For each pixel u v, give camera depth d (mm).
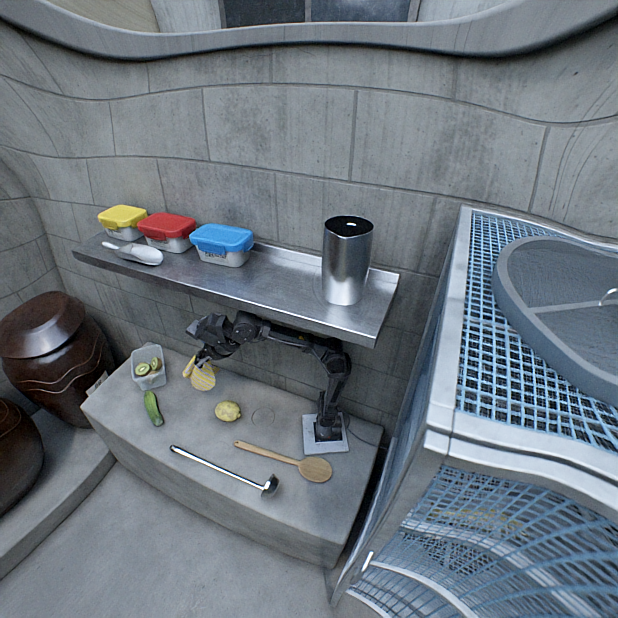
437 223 752
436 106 619
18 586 1231
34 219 1405
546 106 528
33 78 964
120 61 806
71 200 1244
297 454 1147
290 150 791
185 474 1075
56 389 1264
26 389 1244
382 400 1169
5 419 1138
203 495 1138
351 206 809
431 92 606
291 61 669
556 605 372
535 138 565
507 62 517
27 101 1030
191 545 1269
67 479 1344
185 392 1347
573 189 582
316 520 970
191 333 915
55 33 826
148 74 798
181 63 750
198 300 1259
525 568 330
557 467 230
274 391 1359
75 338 1334
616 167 542
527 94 529
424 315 903
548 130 546
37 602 1195
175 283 861
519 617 396
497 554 344
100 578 1190
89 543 1261
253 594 1131
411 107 640
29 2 815
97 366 1431
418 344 967
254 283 857
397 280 861
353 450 1163
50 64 909
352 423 1249
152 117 879
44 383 1231
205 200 976
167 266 914
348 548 1308
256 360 1334
